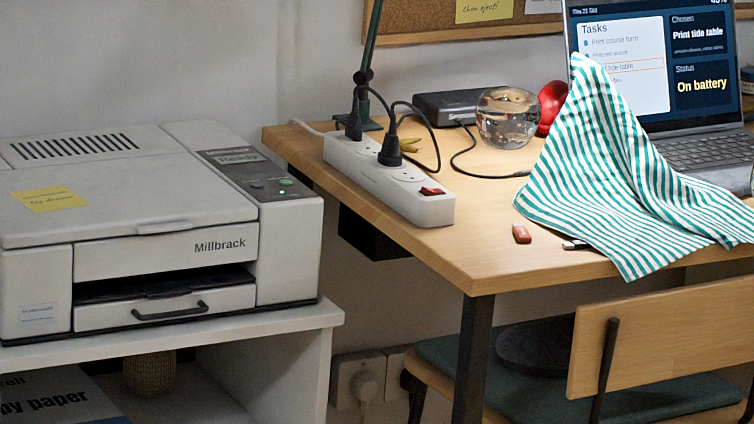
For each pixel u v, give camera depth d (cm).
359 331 333.2
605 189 288.3
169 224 263.7
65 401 290.4
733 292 283.7
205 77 304.7
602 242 273.6
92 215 262.3
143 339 265.4
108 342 263.7
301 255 275.3
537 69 332.2
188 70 303.0
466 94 320.0
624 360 277.2
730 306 284.3
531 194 283.8
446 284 338.1
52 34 290.9
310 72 312.8
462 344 270.6
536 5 326.2
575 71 293.7
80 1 291.3
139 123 302.1
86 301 262.3
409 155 301.7
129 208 265.5
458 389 272.6
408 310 336.3
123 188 272.0
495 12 323.2
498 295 343.9
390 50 318.1
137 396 305.4
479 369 270.8
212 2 301.1
